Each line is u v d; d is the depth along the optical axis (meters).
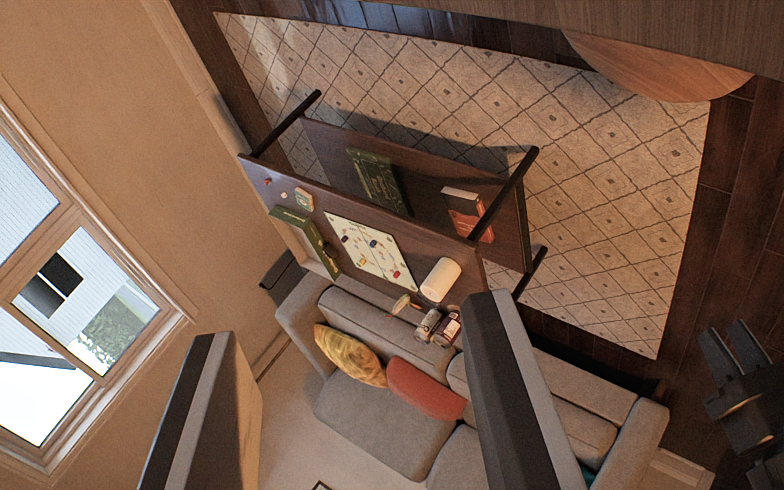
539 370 0.080
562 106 1.500
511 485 0.065
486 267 2.453
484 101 1.679
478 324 0.092
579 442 2.121
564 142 1.601
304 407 3.508
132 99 2.414
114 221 2.537
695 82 0.700
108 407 2.829
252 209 3.247
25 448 2.582
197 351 0.097
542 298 2.357
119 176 2.496
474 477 2.656
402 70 1.798
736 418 0.459
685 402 2.261
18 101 1.981
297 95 2.316
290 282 3.726
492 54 1.513
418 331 1.897
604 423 2.128
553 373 2.337
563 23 0.423
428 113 1.891
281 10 1.934
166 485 0.070
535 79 1.487
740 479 2.461
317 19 1.857
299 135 2.579
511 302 0.096
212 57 2.517
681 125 1.290
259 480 3.268
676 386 2.213
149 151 2.582
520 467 0.065
